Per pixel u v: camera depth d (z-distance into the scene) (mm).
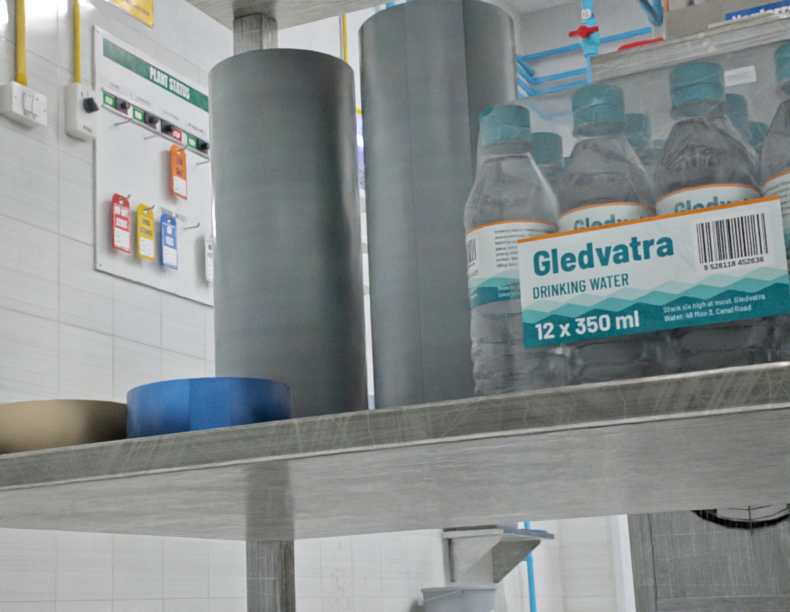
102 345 3520
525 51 6809
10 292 3243
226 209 1309
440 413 759
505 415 743
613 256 797
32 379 3270
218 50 4227
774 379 687
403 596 4847
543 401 735
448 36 1221
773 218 762
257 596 1461
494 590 4845
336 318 1281
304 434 793
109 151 3643
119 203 3609
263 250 1280
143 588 3541
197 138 4030
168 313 3797
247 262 1284
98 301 3530
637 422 714
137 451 839
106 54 3691
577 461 874
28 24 3439
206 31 4180
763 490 1132
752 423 733
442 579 5153
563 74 6627
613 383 722
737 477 1018
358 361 1294
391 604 4757
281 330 1262
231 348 1279
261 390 939
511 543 5578
